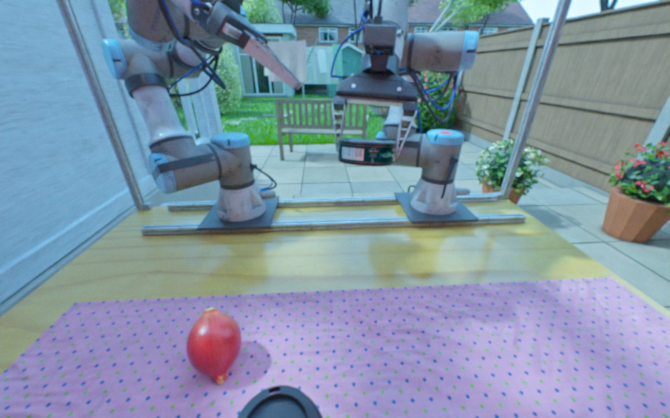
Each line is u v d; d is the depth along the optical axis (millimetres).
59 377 368
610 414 329
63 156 962
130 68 537
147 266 575
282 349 405
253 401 234
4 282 761
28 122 849
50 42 927
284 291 511
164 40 427
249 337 423
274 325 442
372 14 415
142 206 799
